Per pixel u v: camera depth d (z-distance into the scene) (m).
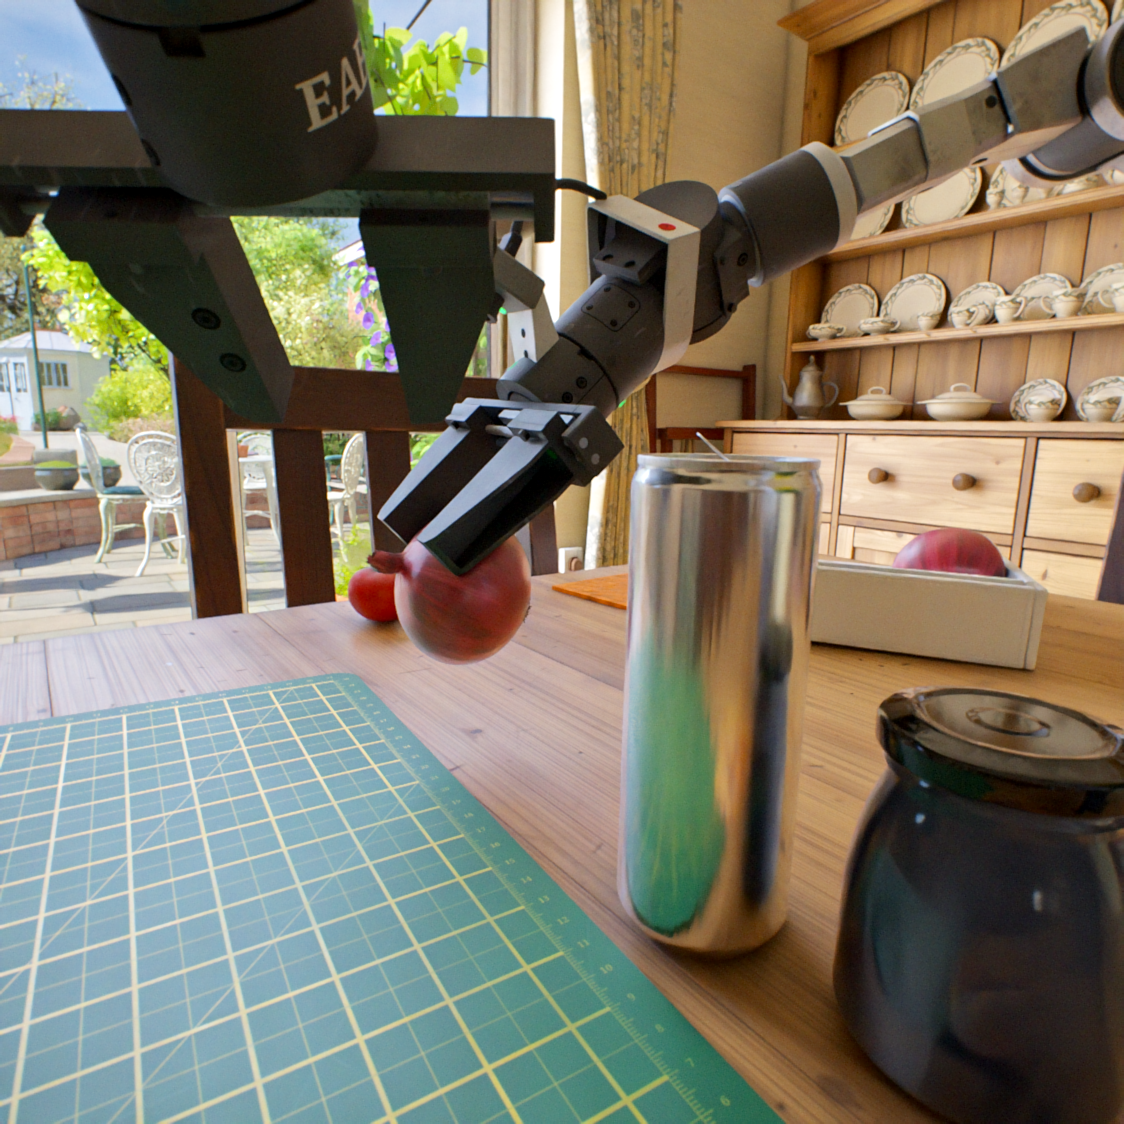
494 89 2.371
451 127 0.190
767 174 0.392
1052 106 0.378
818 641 0.563
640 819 0.225
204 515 0.696
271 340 0.249
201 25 0.139
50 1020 0.195
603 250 0.390
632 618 0.222
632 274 0.376
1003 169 2.212
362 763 0.347
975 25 2.256
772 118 2.839
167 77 0.147
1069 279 2.121
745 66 2.708
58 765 0.339
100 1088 0.176
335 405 0.772
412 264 0.196
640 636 0.218
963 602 0.521
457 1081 0.180
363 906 0.244
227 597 0.708
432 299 0.214
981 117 0.384
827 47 2.475
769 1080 0.185
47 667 0.481
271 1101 0.173
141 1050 0.187
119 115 0.189
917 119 0.382
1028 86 0.376
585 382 0.371
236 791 0.318
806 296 2.718
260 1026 0.195
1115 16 1.942
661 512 0.205
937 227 2.244
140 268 0.197
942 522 2.061
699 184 0.393
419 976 0.214
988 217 2.126
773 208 0.386
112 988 0.207
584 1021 0.199
